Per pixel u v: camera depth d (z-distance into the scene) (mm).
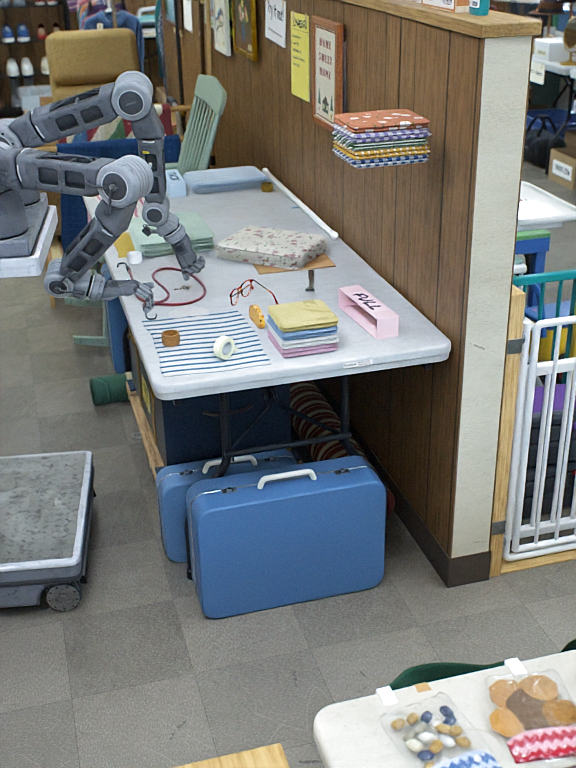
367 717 1362
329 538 2669
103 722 2357
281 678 2477
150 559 2933
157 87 9070
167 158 4636
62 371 4114
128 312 2713
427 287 2632
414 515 2961
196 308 2727
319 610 2709
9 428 3679
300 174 3652
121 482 3323
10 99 8920
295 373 2385
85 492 2934
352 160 2308
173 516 2837
